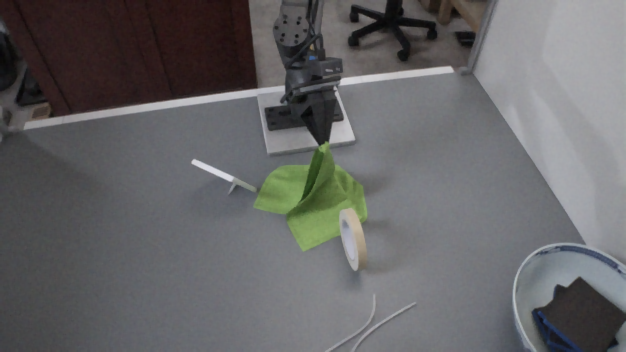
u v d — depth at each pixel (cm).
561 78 87.4
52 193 92.8
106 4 153.1
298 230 88.3
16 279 79.5
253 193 94.1
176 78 186.8
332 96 76.4
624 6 68.6
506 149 104.0
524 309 75.2
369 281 81.7
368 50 246.8
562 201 93.1
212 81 192.5
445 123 109.2
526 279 76.5
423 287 81.0
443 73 122.1
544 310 70.6
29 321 74.5
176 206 91.5
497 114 111.8
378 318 77.1
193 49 177.7
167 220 89.2
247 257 84.3
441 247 86.6
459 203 93.5
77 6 151.5
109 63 173.1
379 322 76.6
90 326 74.5
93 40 163.5
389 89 117.0
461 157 102.0
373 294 79.6
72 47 163.5
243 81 195.5
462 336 75.1
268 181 96.0
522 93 101.5
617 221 78.0
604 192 80.3
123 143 102.7
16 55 236.4
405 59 239.6
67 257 83.0
